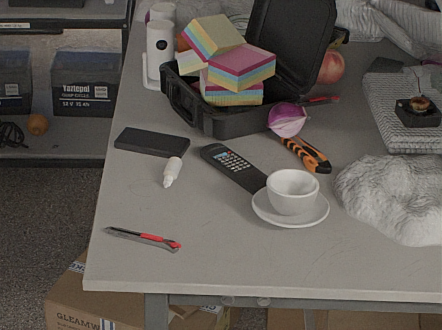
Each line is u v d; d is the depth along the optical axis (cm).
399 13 230.9
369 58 223.9
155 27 199.7
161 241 162.2
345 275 157.3
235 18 236.4
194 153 186.5
